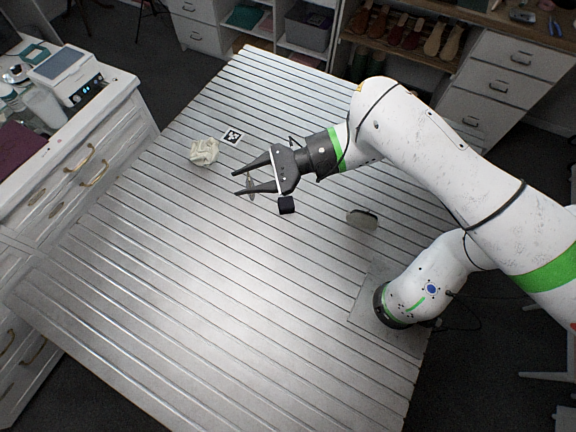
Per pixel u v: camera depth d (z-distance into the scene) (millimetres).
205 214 1119
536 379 1500
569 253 375
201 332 930
